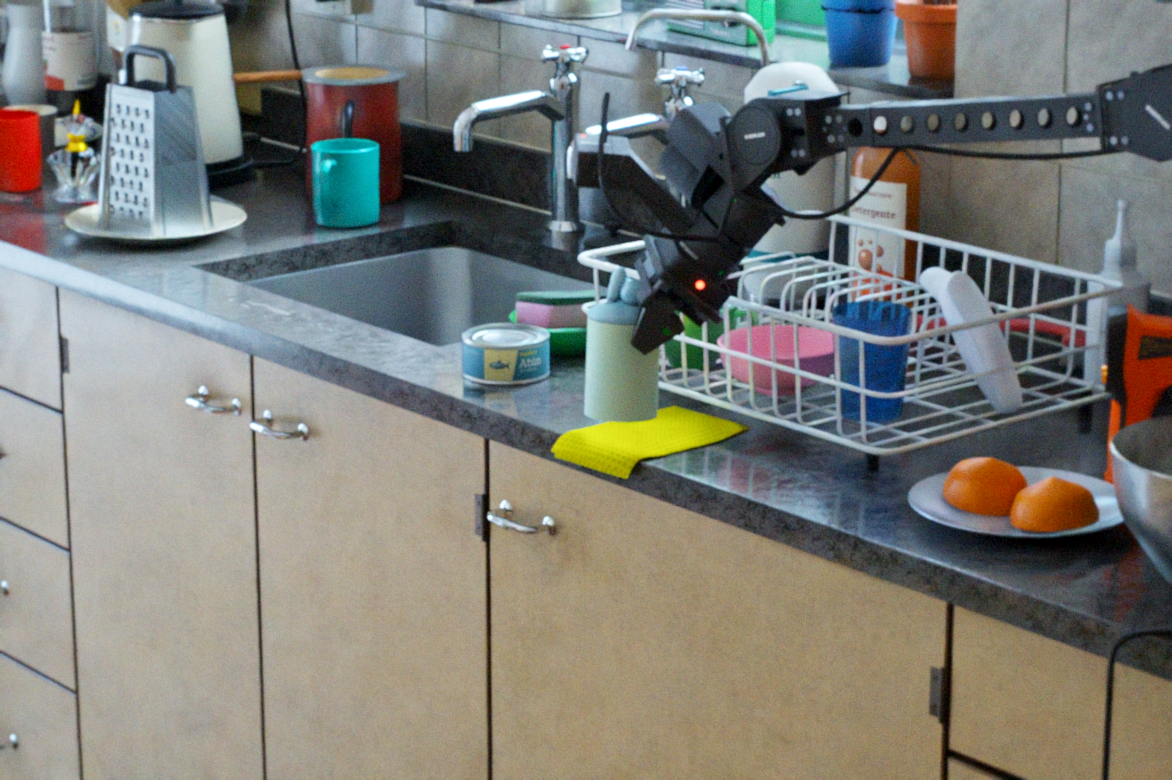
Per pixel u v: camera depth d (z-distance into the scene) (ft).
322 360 9.628
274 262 11.042
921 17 10.021
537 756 9.286
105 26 14.144
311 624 10.172
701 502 8.278
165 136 11.077
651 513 8.639
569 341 9.477
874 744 8.069
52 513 11.478
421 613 9.644
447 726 9.642
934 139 7.730
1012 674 7.617
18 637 11.882
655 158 11.207
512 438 8.906
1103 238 9.565
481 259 11.448
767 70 10.037
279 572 10.273
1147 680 7.263
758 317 9.297
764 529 8.092
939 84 10.044
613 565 8.820
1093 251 9.607
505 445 9.131
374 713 9.964
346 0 12.465
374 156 11.379
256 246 11.100
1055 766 7.556
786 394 8.819
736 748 8.526
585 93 11.460
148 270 10.725
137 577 11.050
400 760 9.891
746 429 8.744
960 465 8.007
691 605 8.571
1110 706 7.159
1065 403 8.740
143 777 11.283
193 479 10.612
